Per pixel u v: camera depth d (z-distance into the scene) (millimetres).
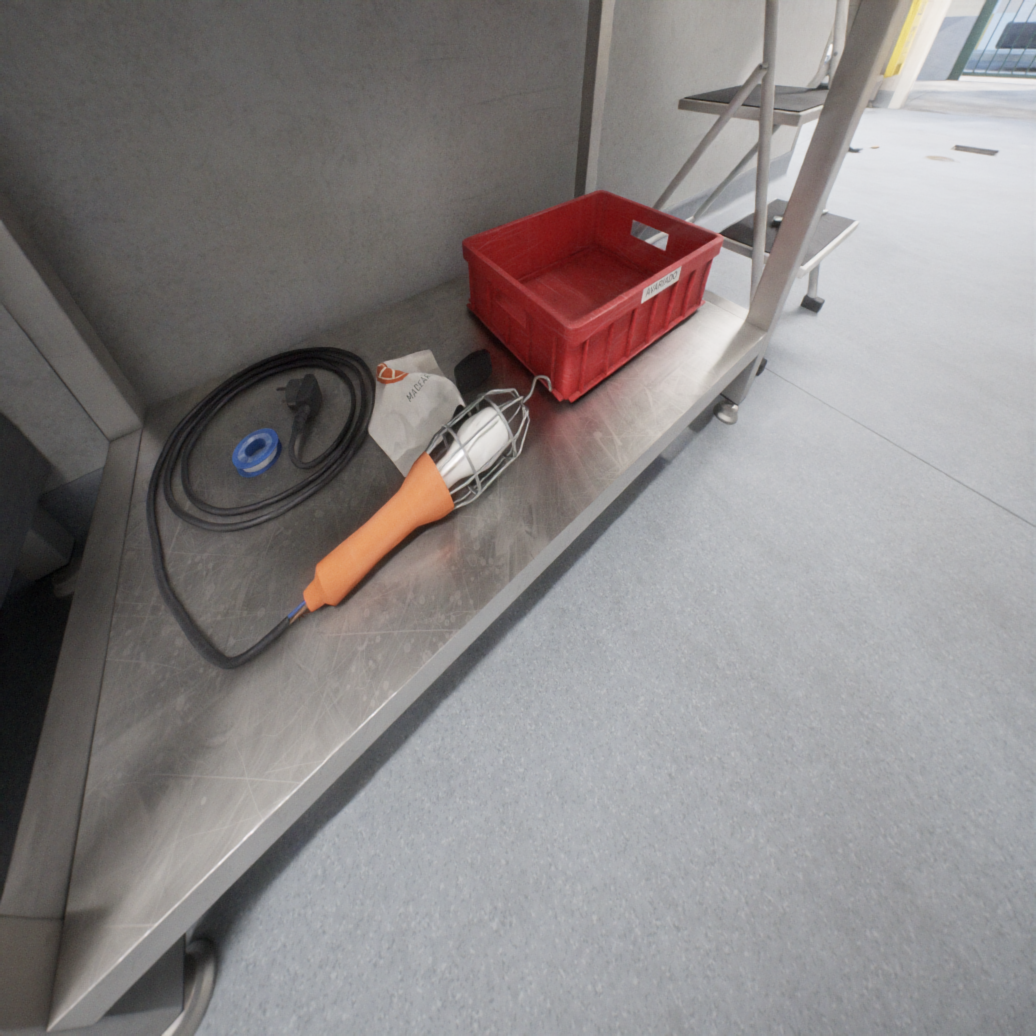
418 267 795
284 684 310
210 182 531
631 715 444
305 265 653
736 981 319
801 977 320
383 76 615
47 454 534
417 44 629
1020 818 380
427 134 698
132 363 555
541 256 788
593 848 373
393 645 328
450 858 370
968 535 586
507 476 449
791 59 1493
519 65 761
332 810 395
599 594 539
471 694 461
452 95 699
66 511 572
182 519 416
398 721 445
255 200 572
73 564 560
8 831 390
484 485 441
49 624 529
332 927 344
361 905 352
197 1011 310
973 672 464
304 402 505
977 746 418
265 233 597
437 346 637
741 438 733
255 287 617
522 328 567
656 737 429
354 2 554
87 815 260
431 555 383
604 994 316
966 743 419
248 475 458
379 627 338
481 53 703
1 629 526
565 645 495
